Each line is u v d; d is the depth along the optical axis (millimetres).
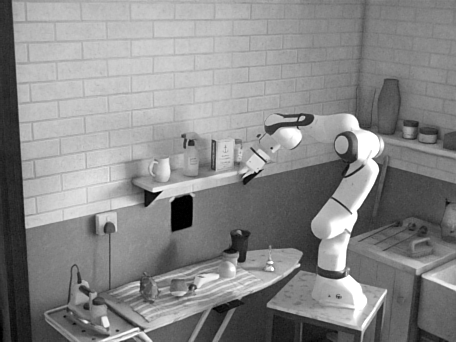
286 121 2755
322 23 3526
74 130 2695
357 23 3716
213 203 3297
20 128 2541
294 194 3689
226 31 3104
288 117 2758
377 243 3287
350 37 3703
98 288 2951
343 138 2503
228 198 3358
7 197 2558
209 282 2897
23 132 2552
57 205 2721
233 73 3192
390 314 3188
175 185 2898
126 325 2549
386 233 3435
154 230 3088
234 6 3102
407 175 3688
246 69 3241
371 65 3752
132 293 2771
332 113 3748
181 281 2730
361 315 2623
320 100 3655
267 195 3545
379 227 3892
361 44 3780
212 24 3040
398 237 3385
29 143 2579
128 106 2840
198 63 3038
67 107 2652
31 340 2771
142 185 2877
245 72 3241
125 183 2920
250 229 3517
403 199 3734
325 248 2685
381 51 3686
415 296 3096
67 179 2725
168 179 2926
